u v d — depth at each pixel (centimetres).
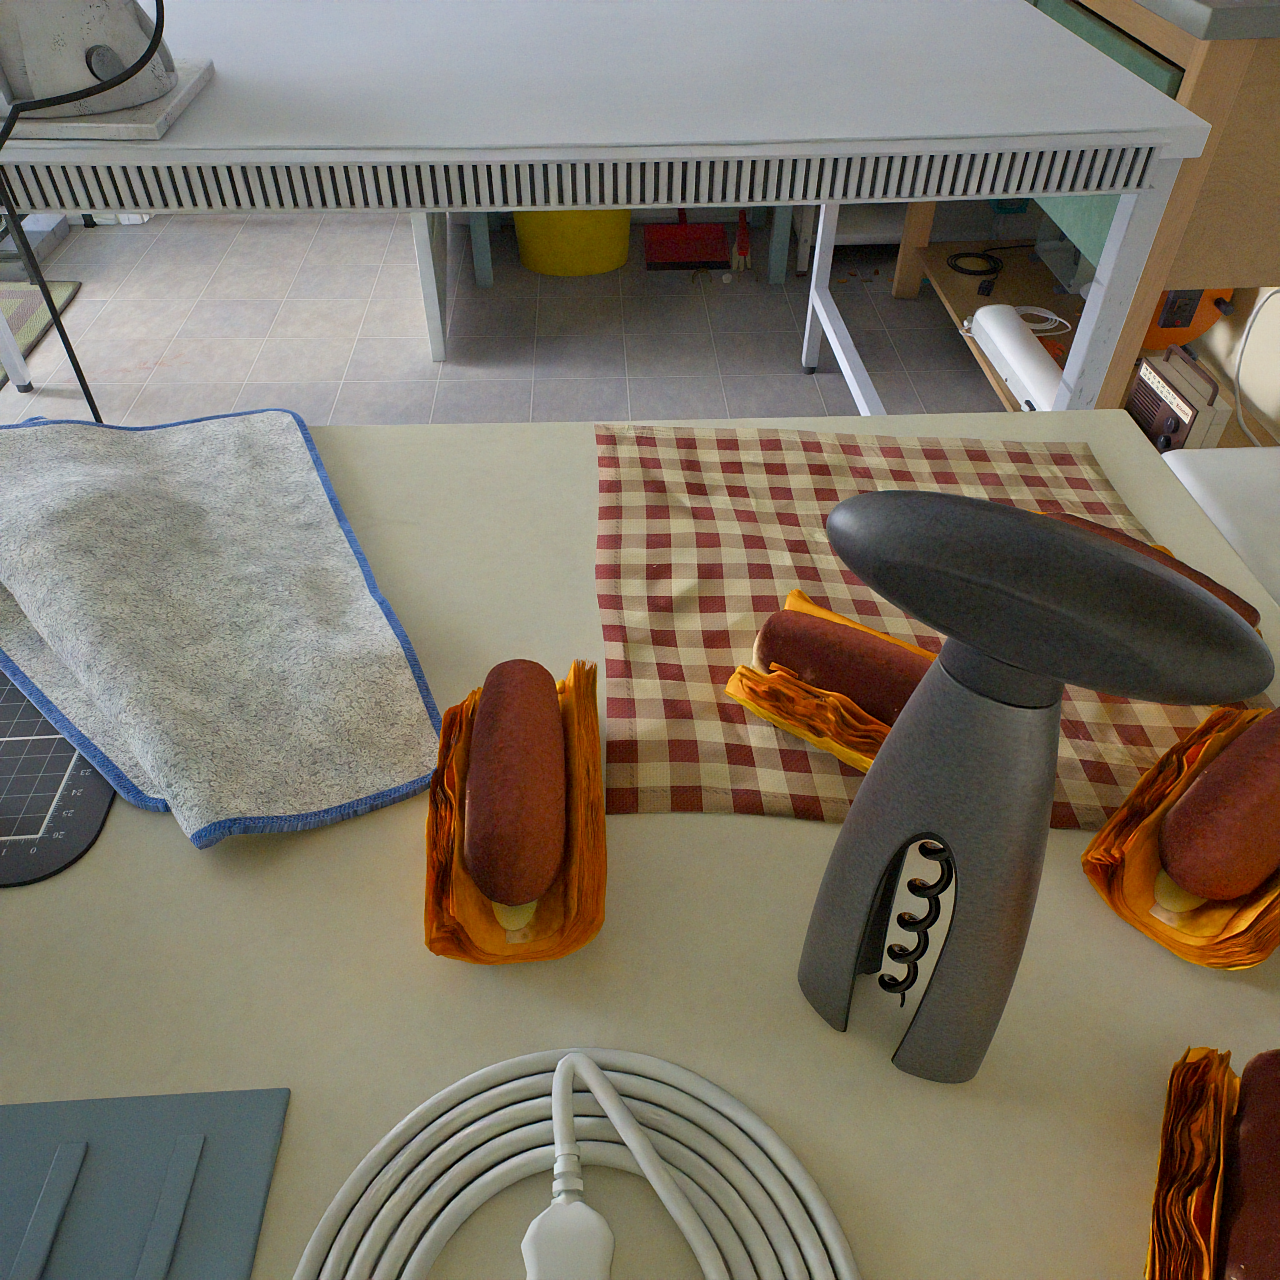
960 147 93.8
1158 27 151.4
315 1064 32.2
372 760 40.5
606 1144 29.9
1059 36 120.9
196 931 35.6
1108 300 108.7
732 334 266.4
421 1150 29.8
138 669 40.9
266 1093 31.3
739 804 39.6
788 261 300.5
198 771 37.9
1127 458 57.8
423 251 234.4
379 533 52.5
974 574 20.2
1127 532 52.6
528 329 268.1
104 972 34.5
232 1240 28.4
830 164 93.6
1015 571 19.9
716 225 309.1
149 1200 29.1
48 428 55.5
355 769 40.1
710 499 54.7
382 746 41.0
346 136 94.6
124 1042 32.8
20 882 36.8
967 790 23.9
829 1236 28.2
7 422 231.9
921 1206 29.3
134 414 235.1
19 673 43.9
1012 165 95.1
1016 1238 28.8
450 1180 29.2
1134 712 43.3
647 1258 28.3
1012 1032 33.1
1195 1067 30.6
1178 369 198.6
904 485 55.7
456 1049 32.5
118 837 38.5
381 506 54.3
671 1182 28.6
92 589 43.9
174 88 99.9
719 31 123.6
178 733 38.9
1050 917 36.1
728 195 94.8
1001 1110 31.3
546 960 34.7
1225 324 223.3
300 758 40.1
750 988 34.1
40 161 89.5
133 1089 31.7
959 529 20.6
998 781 23.4
